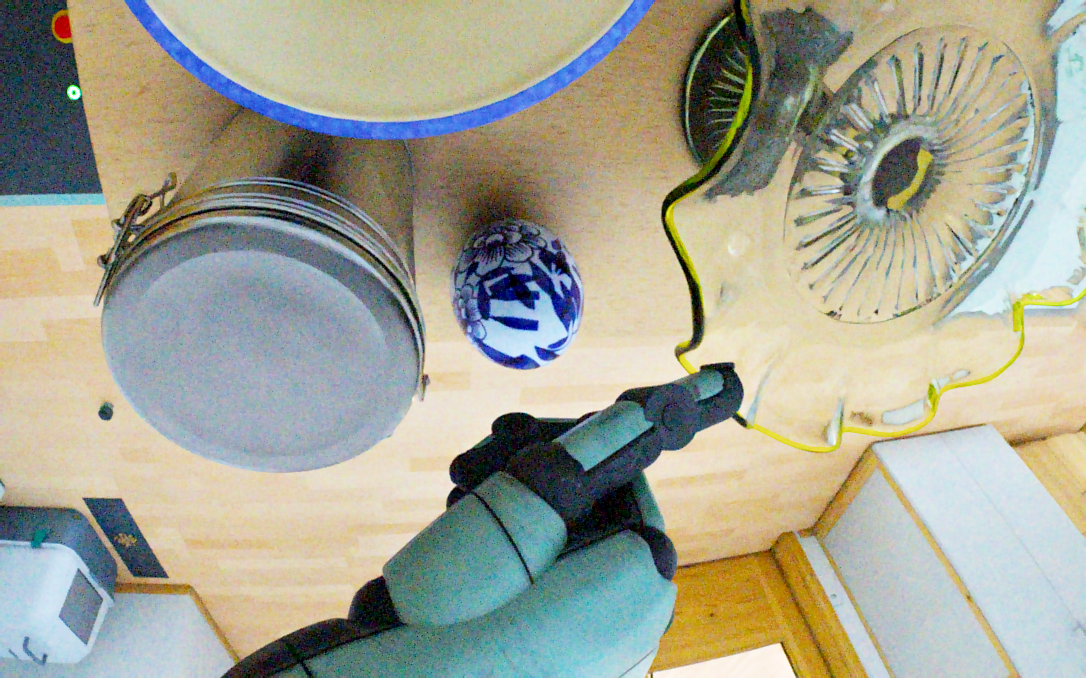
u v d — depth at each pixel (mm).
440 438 1631
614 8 140
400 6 168
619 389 1636
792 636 2126
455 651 104
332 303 161
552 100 277
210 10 130
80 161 748
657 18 259
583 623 113
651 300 366
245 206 144
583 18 146
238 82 131
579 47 144
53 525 1489
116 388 1323
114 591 1810
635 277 353
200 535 1733
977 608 1524
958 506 1849
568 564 121
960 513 1822
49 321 1168
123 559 1751
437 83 154
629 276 351
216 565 1849
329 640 103
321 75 147
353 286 158
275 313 160
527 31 154
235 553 1819
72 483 1497
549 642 110
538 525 121
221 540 1765
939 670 1641
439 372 1482
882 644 1937
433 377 1488
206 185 160
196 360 164
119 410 1367
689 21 262
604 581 118
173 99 239
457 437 1640
